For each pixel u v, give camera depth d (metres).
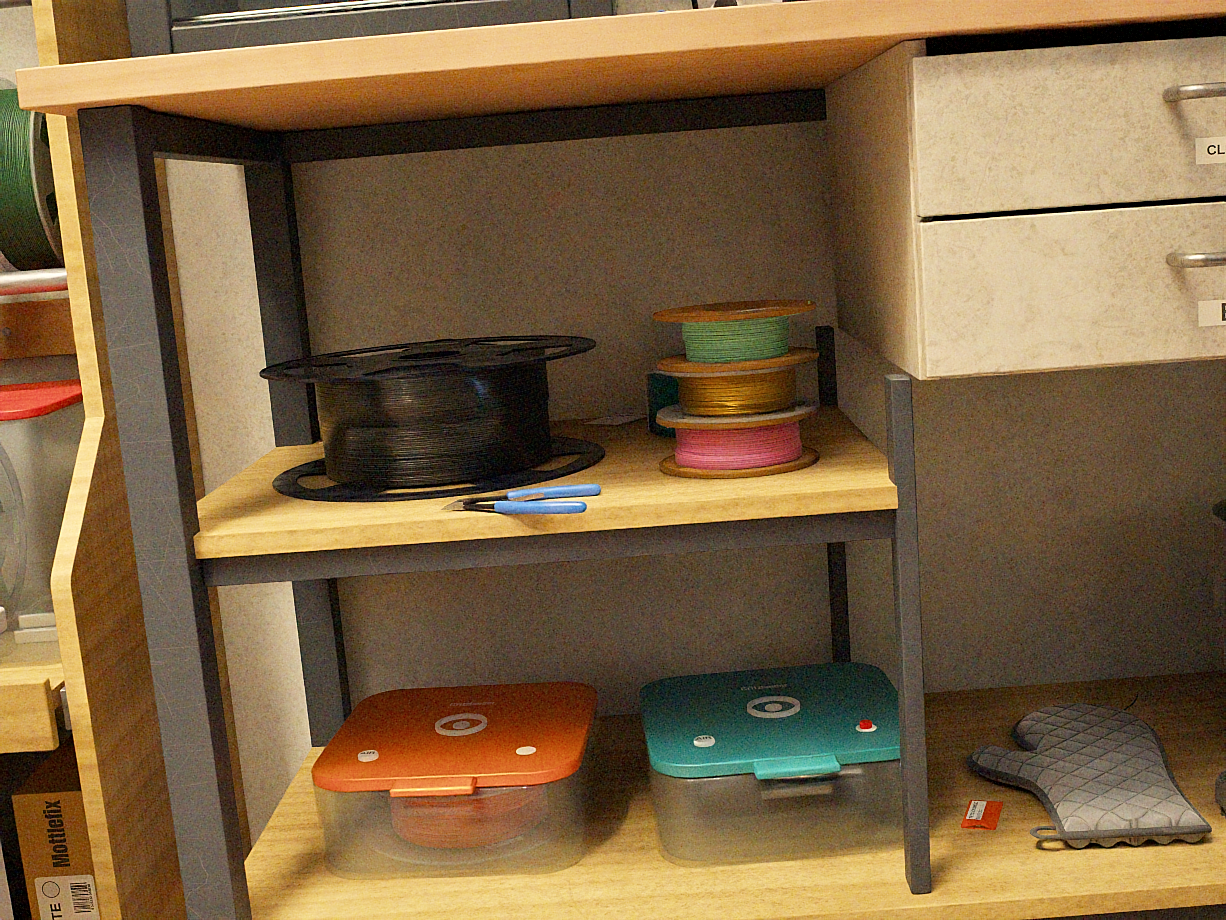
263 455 1.622
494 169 1.565
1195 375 1.592
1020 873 1.187
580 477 1.242
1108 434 1.604
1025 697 1.586
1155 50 1.014
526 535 1.121
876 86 1.163
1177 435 1.603
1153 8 0.999
